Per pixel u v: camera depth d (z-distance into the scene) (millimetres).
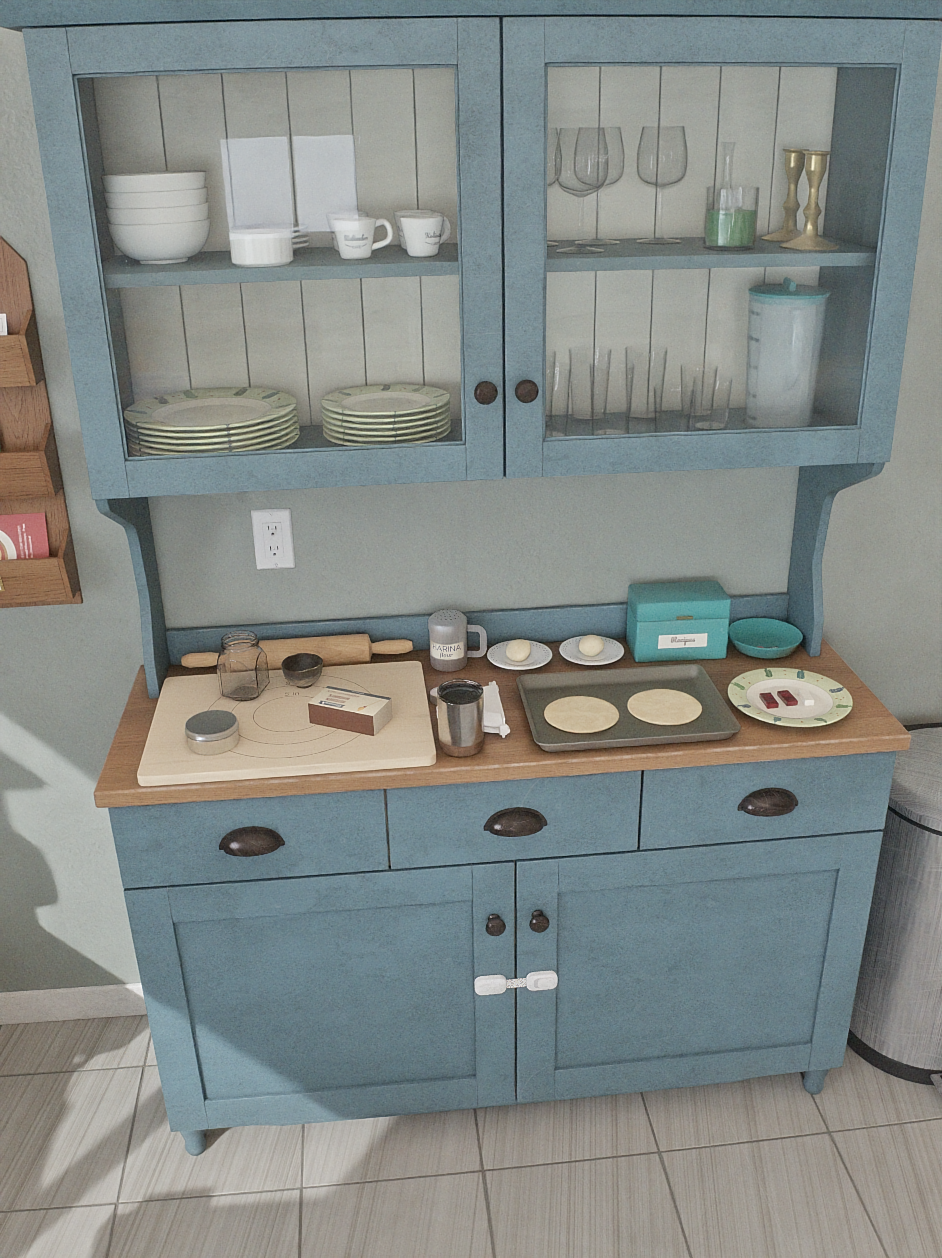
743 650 2078
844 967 2032
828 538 2155
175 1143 2128
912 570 2203
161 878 1794
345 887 1839
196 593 2065
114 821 1742
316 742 1793
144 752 1772
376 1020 1974
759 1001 2054
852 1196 1993
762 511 2117
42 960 2369
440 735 1780
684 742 1809
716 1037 2080
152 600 1962
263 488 1659
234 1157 2099
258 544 2033
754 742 1805
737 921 1968
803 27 1474
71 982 2400
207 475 1642
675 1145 2108
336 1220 1972
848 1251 1893
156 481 1637
